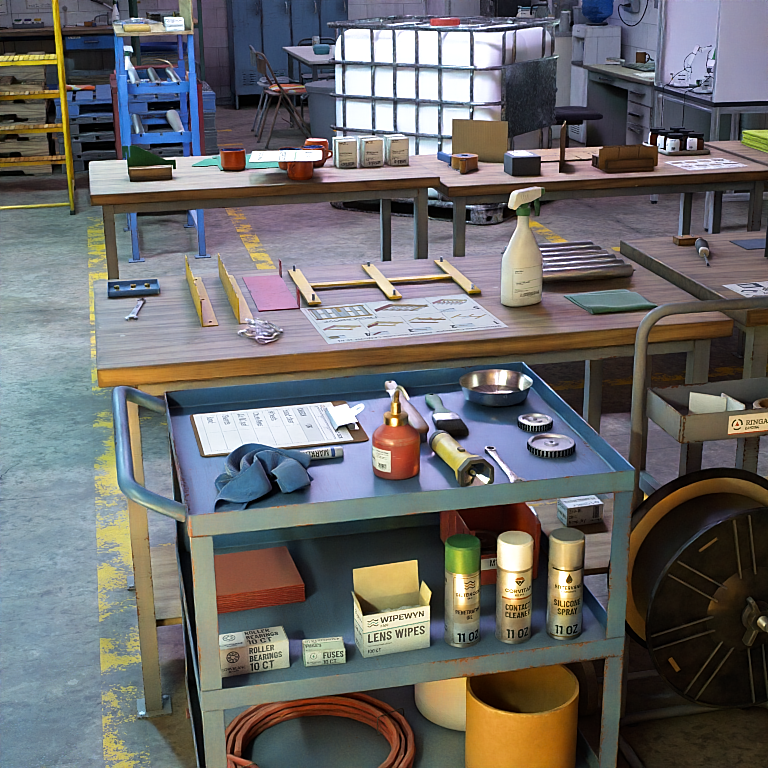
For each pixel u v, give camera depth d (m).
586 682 2.891
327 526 2.775
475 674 2.254
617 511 2.214
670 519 2.703
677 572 2.550
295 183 4.773
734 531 2.542
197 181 4.839
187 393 2.610
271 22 13.287
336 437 2.437
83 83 13.050
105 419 4.836
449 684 2.620
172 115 7.572
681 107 8.915
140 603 2.899
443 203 8.062
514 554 2.292
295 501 2.172
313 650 2.280
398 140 5.094
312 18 13.364
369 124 8.213
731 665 2.655
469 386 2.664
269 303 3.126
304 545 2.742
